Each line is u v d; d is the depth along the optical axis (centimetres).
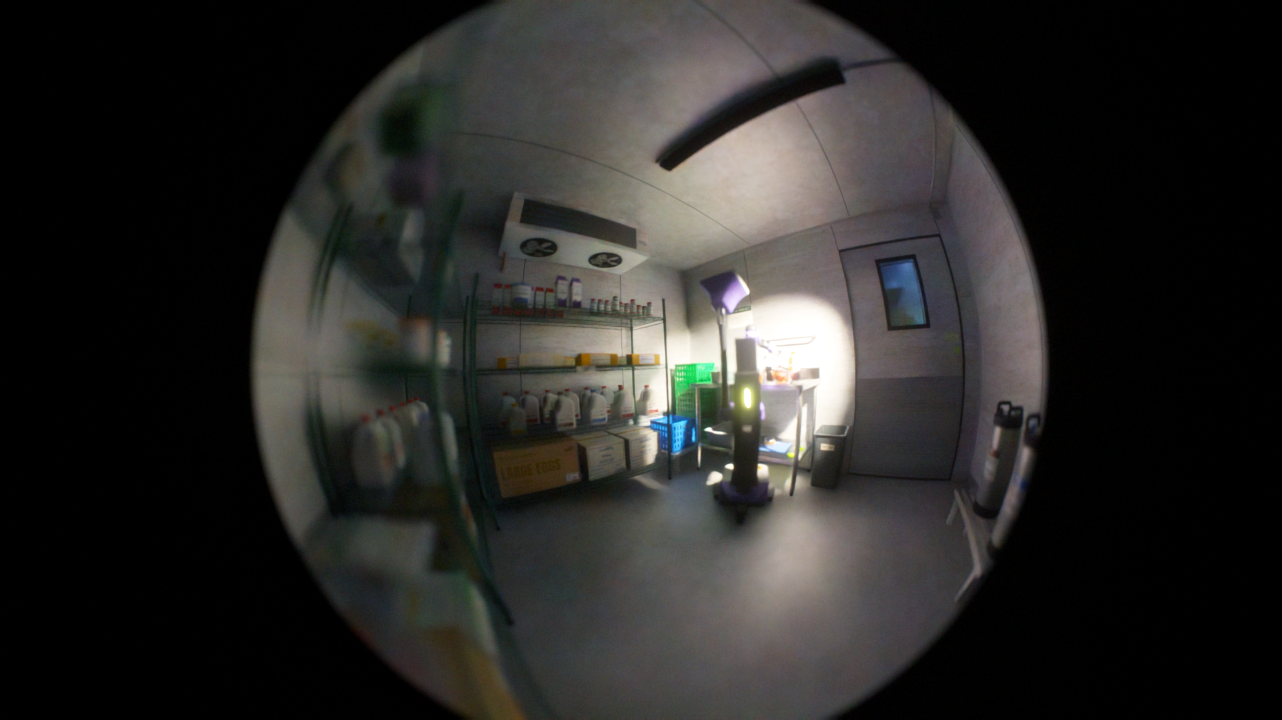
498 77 35.5
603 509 154.7
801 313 191.8
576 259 190.5
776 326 213.2
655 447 202.2
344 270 33.0
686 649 44.1
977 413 56.9
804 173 106.6
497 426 165.2
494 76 34.0
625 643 48.0
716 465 228.4
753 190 137.2
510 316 175.0
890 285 355.4
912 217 89.6
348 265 34.9
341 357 8.0
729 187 137.7
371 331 43.4
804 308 189.1
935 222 71.8
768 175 117.9
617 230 179.3
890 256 118.9
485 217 143.3
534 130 76.9
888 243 117.5
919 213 82.4
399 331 49.7
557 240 154.5
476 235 151.3
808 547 87.6
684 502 162.1
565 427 152.1
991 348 41.4
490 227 158.3
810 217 156.6
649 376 263.5
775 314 213.2
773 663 28.7
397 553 18.9
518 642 38.9
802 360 193.6
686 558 100.5
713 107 70.2
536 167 106.7
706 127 82.8
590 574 88.2
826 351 174.9
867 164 74.4
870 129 46.9
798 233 182.9
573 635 49.3
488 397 162.2
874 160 67.8
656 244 231.7
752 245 225.2
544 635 46.2
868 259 136.2
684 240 223.4
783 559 84.9
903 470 111.7
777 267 206.3
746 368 136.9
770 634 42.9
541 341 192.0
